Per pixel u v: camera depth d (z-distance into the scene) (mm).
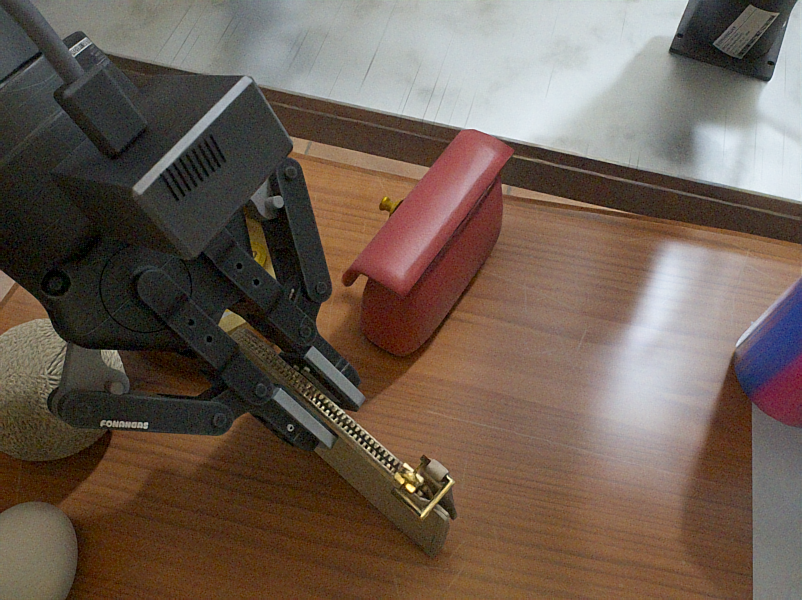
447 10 560
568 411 397
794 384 362
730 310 429
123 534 363
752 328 397
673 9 561
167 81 182
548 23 553
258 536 363
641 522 367
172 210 155
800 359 349
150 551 359
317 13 557
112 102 158
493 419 394
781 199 471
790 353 354
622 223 460
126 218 163
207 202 162
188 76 178
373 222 460
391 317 369
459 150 384
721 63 527
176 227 157
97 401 231
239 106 163
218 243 248
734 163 484
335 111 520
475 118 504
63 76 151
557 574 354
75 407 225
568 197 533
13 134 195
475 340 418
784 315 356
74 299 227
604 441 388
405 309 363
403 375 407
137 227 164
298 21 553
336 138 550
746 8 492
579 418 395
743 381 399
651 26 552
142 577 353
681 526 366
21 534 322
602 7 562
